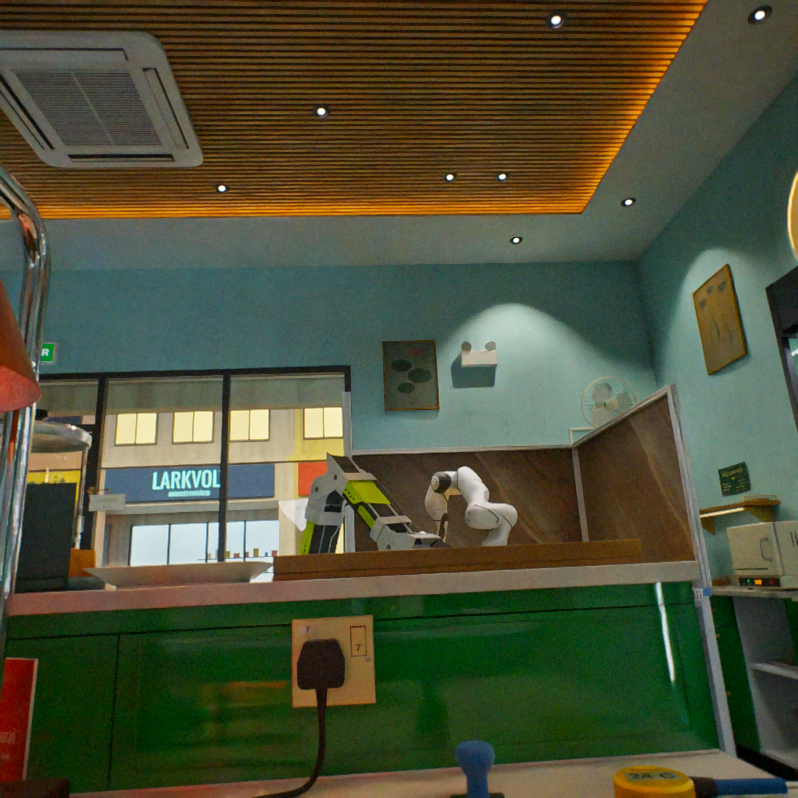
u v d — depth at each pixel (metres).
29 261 0.558
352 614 0.685
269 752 0.644
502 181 4.115
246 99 3.337
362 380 4.750
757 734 3.065
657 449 2.915
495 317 4.954
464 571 0.759
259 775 0.638
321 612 0.684
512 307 4.986
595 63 3.200
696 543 2.552
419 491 3.833
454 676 0.674
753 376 3.666
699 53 3.080
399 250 4.815
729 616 3.243
